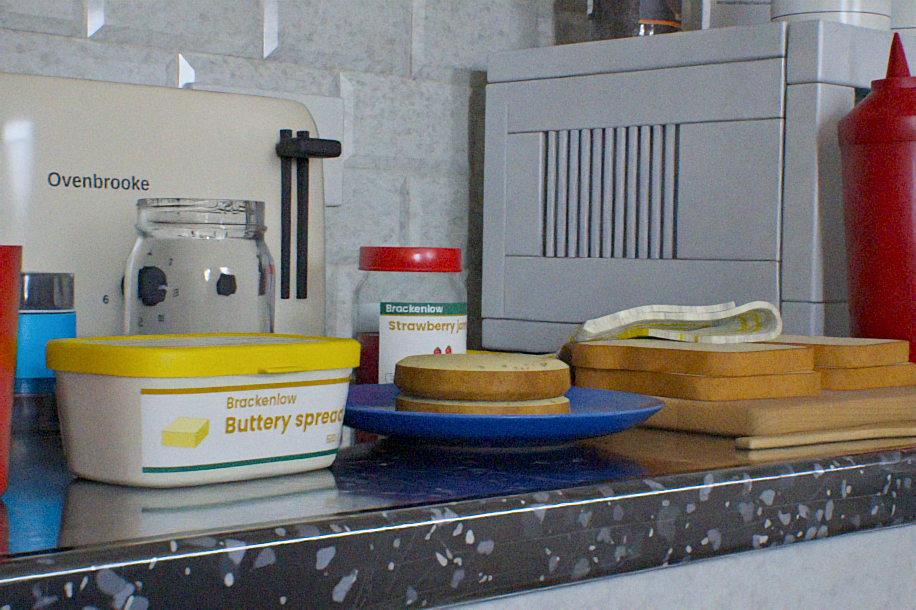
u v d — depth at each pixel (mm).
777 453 791
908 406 951
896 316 1085
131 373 625
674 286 1236
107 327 934
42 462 710
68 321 811
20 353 795
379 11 1355
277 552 553
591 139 1311
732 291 1198
